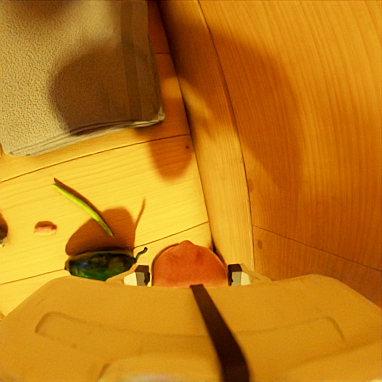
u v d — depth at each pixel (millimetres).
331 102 75
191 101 243
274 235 159
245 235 210
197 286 91
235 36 121
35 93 124
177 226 280
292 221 133
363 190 71
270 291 77
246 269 122
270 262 172
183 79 242
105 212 236
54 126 141
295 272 137
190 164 278
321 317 51
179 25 193
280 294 73
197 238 297
